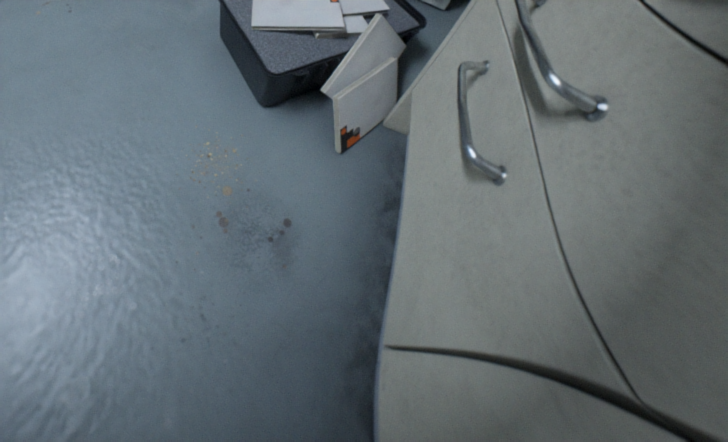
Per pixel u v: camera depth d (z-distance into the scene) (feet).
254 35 2.497
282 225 1.858
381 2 2.804
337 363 1.319
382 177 2.128
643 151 0.542
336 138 2.226
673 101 0.527
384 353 1.029
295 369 1.296
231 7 2.717
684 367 0.449
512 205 0.813
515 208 0.796
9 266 1.497
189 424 1.133
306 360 1.326
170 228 1.790
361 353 1.351
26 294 1.413
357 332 1.423
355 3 2.757
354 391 1.242
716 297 0.439
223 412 1.166
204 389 1.218
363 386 1.256
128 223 1.783
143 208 1.861
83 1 3.213
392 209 1.956
